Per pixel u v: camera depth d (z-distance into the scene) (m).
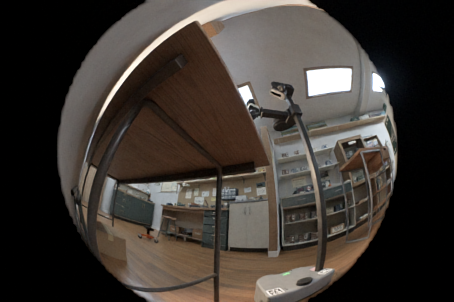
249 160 0.552
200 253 1.414
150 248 1.071
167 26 0.121
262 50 1.555
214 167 0.625
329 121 2.522
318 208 0.478
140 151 0.531
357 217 1.228
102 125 0.365
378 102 1.401
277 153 2.809
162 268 0.618
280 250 1.499
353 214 1.130
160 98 0.293
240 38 1.416
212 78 0.252
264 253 1.453
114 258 0.355
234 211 2.070
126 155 0.579
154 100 0.297
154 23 0.071
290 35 1.224
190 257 1.141
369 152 0.757
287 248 1.421
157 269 0.564
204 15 0.189
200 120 0.364
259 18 1.075
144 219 3.053
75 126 0.077
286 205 1.762
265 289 0.269
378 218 0.392
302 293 0.160
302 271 0.357
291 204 1.733
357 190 1.498
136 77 0.229
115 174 0.955
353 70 1.247
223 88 0.274
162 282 0.384
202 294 0.356
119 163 0.692
